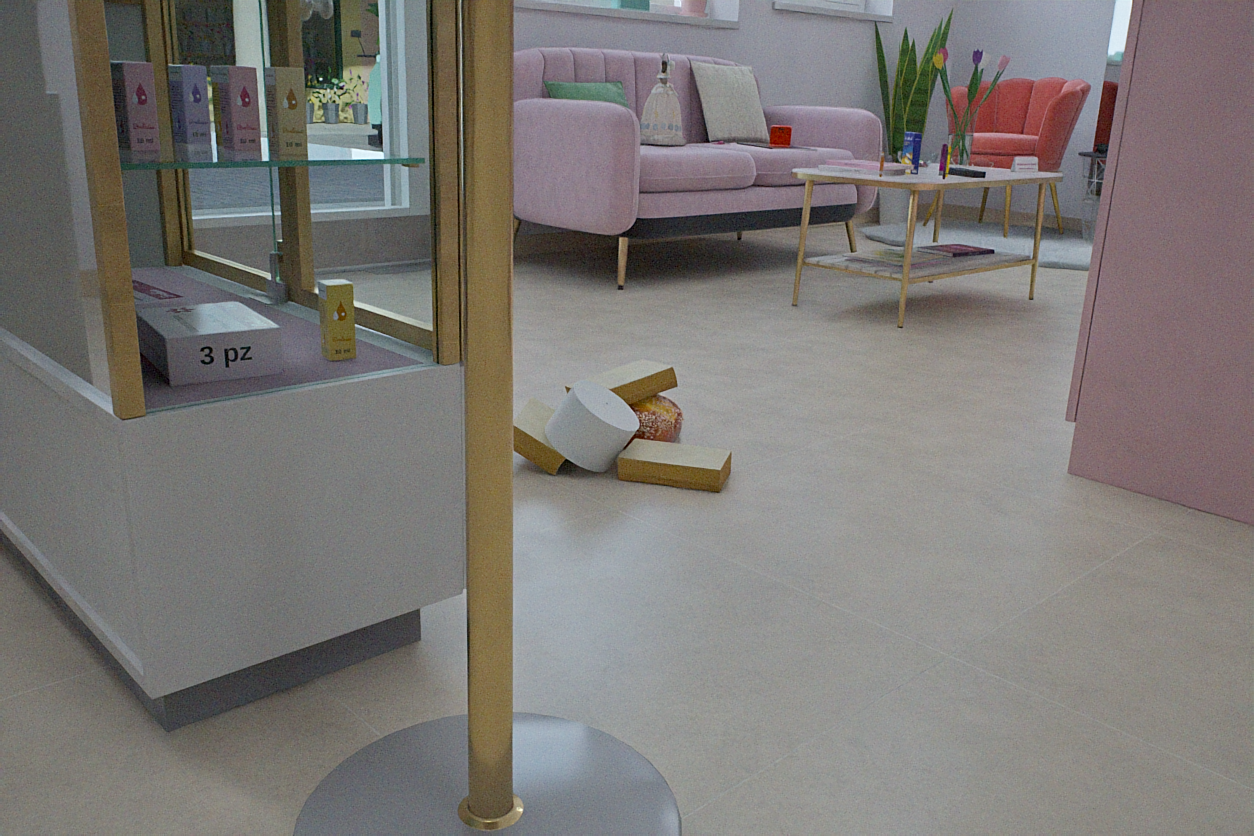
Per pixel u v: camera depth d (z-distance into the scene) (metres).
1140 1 1.701
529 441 1.812
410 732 1.065
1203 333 1.718
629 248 4.487
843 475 1.877
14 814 0.950
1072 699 1.193
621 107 3.376
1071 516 1.726
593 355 2.661
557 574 1.456
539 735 1.064
